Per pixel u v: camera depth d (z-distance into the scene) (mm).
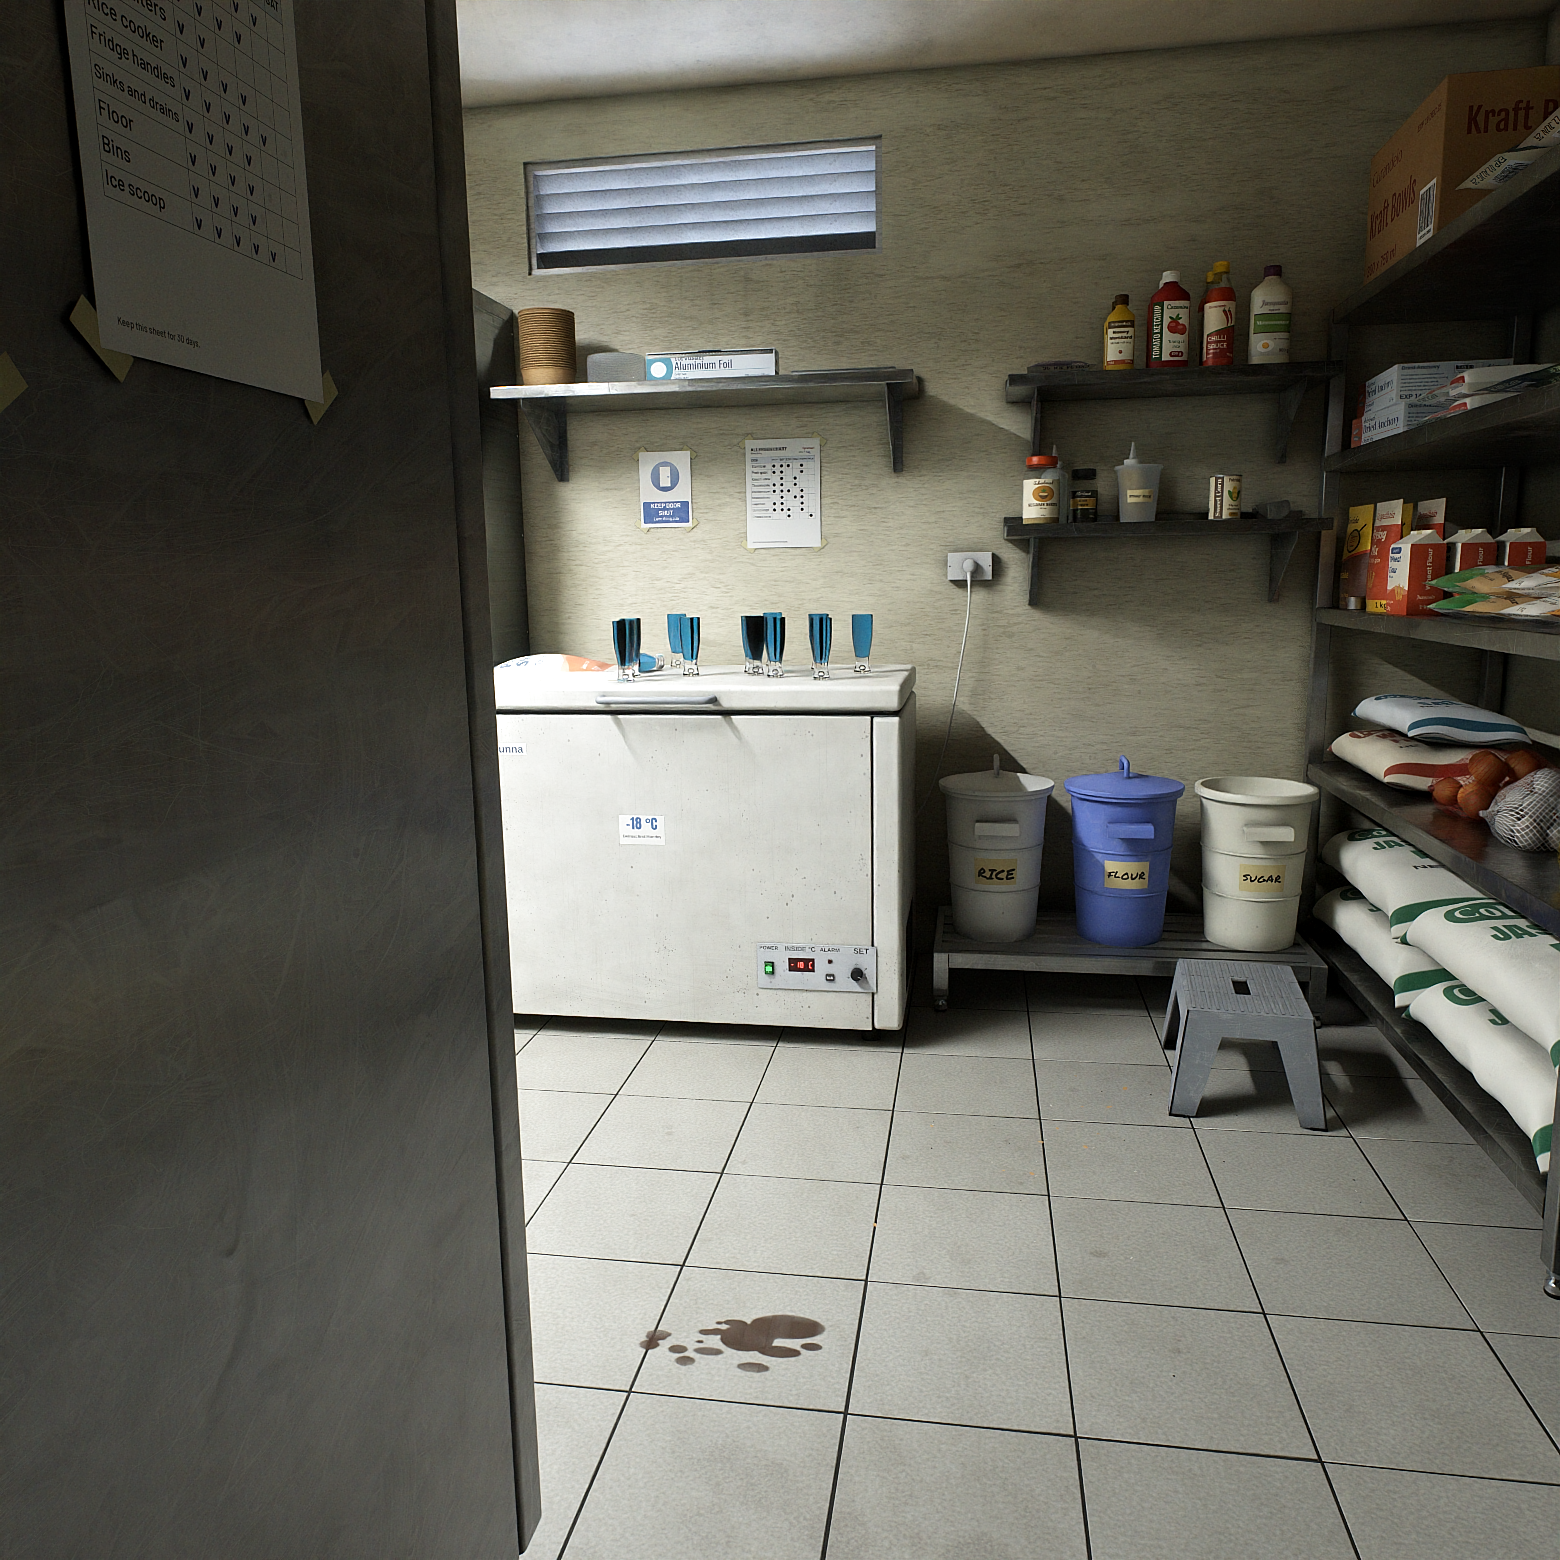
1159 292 2806
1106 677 3228
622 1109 2467
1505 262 2343
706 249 3262
